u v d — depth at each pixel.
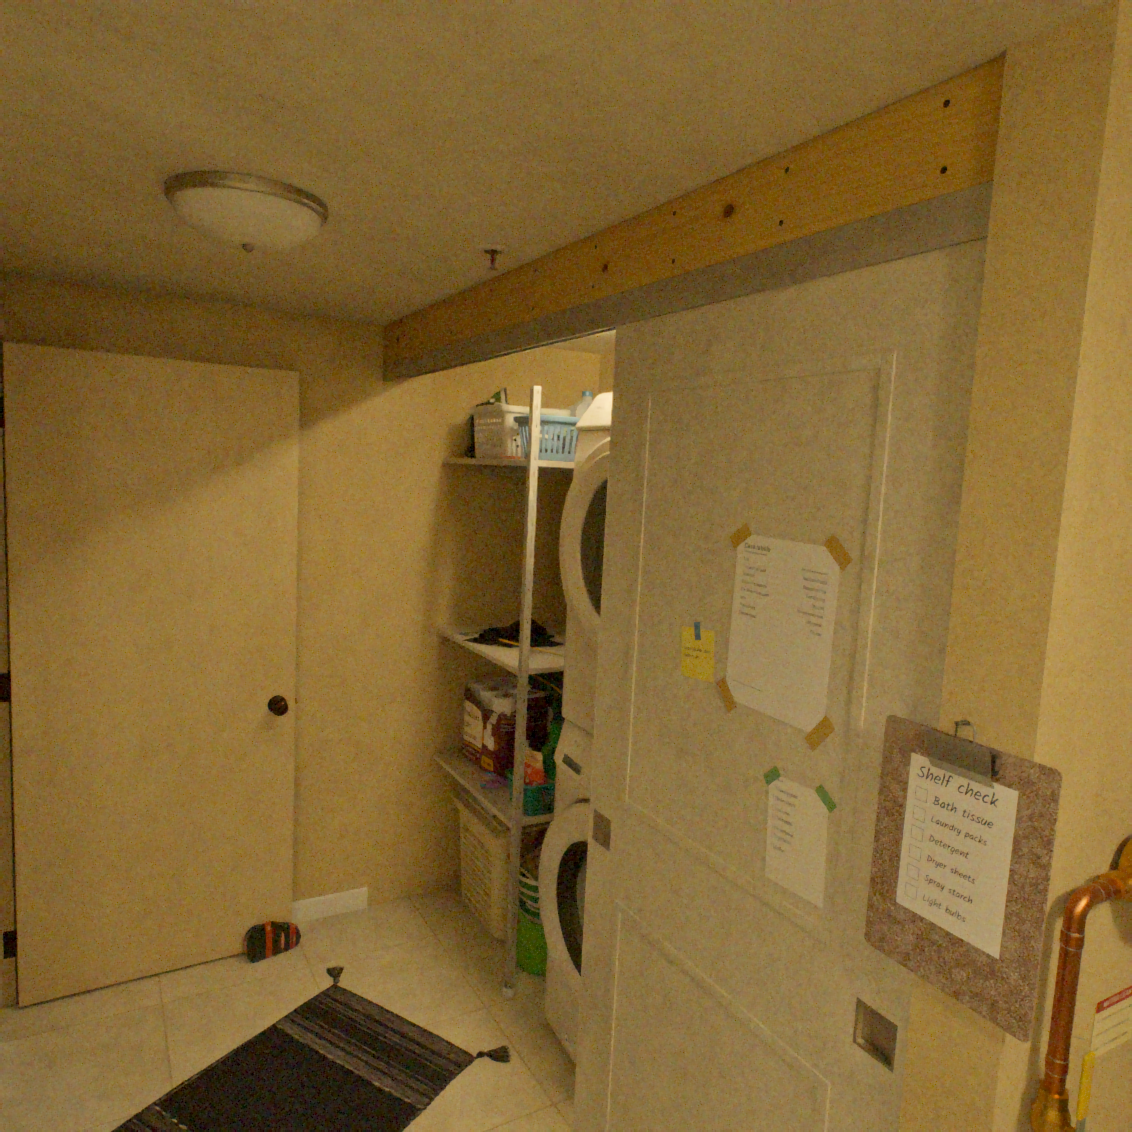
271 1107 2.192
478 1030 2.537
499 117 1.181
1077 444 0.884
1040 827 0.903
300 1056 2.385
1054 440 0.891
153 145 1.353
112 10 0.945
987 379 0.957
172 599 2.611
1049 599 0.897
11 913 2.521
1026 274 0.915
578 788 2.347
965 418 0.999
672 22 0.914
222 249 2.008
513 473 3.288
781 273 1.255
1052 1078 0.949
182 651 2.644
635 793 1.624
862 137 1.120
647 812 1.585
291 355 2.839
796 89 1.055
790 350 1.249
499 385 3.235
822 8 0.873
